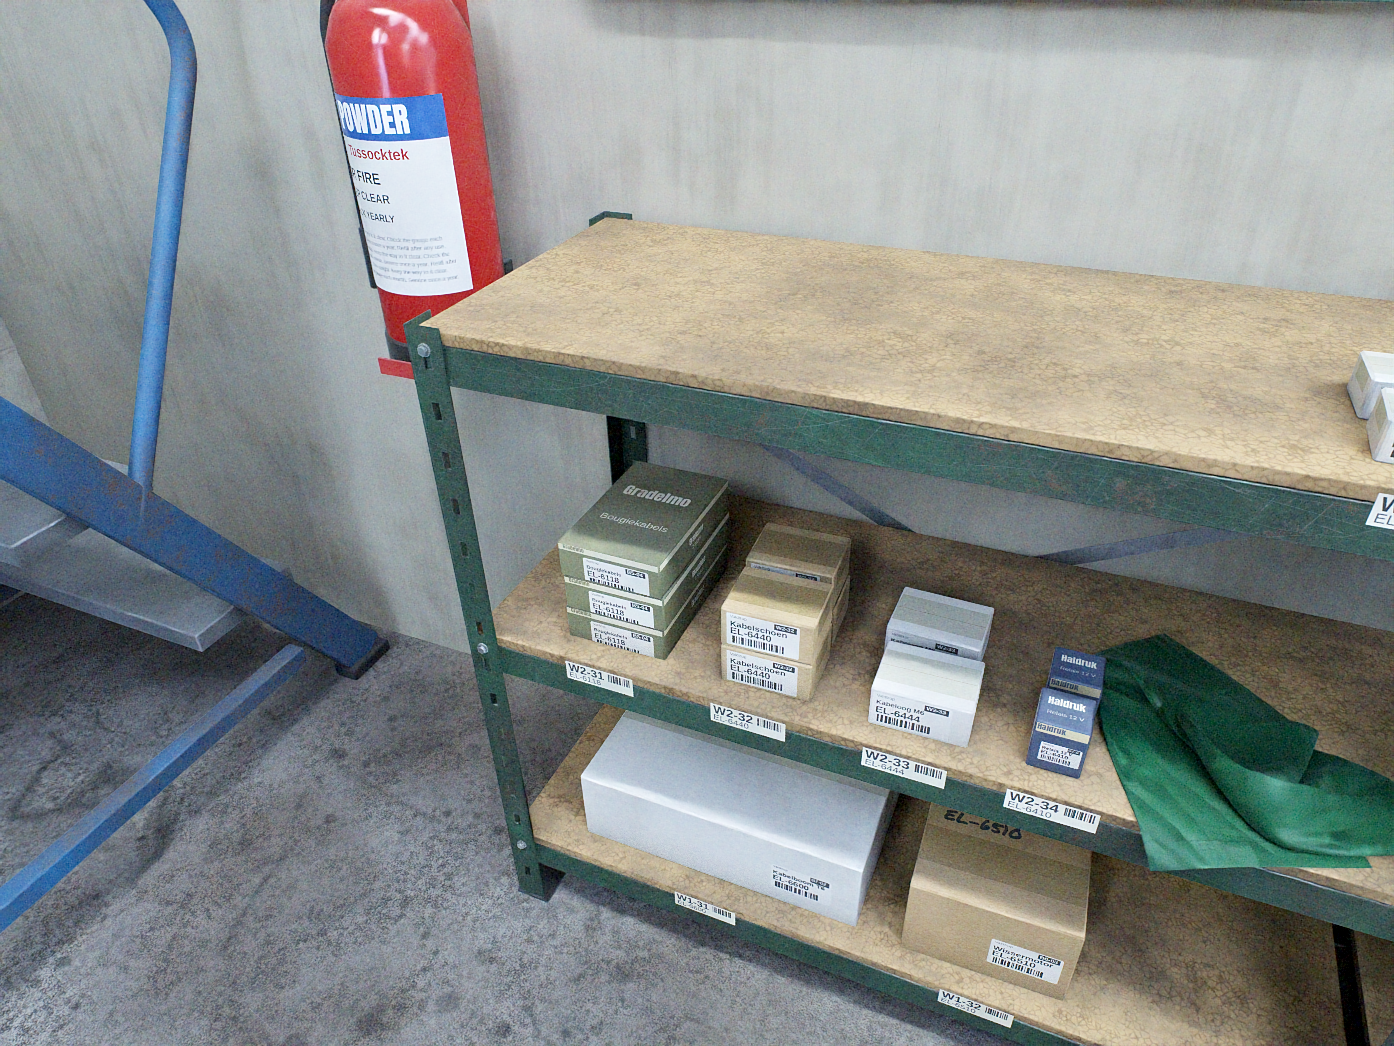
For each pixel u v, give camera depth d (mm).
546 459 1320
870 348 751
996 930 957
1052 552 1081
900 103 897
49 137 1381
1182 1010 967
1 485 1150
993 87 859
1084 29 808
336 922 1207
